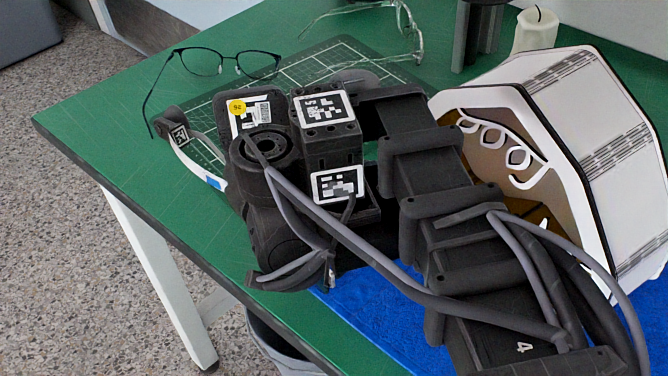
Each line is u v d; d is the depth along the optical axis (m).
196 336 1.214
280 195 0.354
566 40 0.850
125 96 0.813
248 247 0.629
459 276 0.281
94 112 0.793
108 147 0.745
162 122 0.618
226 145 0.466
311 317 0.569
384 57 0.840
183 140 0.613
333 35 0.887
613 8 0.781
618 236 0.456
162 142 0.746
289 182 0.344
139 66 0.858
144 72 0.848
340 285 0.587
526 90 0.433
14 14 2.073
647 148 0.459
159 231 0.672
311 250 0.422
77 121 0.782
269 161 0.371
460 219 0.309
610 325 0.256
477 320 0.267
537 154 0.450
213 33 0.906
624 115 0.455
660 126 0.722
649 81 0.780
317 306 0.577
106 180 0.710
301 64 0.839
